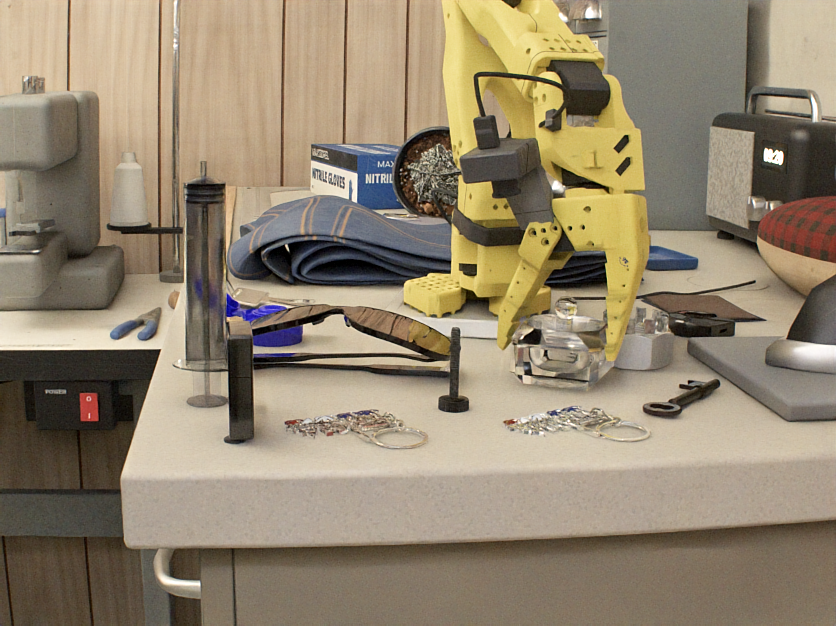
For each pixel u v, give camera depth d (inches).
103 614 79.81
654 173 56.90
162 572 31.35
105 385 54.70
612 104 27.85
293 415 25.38
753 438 24.21
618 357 29.86
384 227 41.48
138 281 71.35
